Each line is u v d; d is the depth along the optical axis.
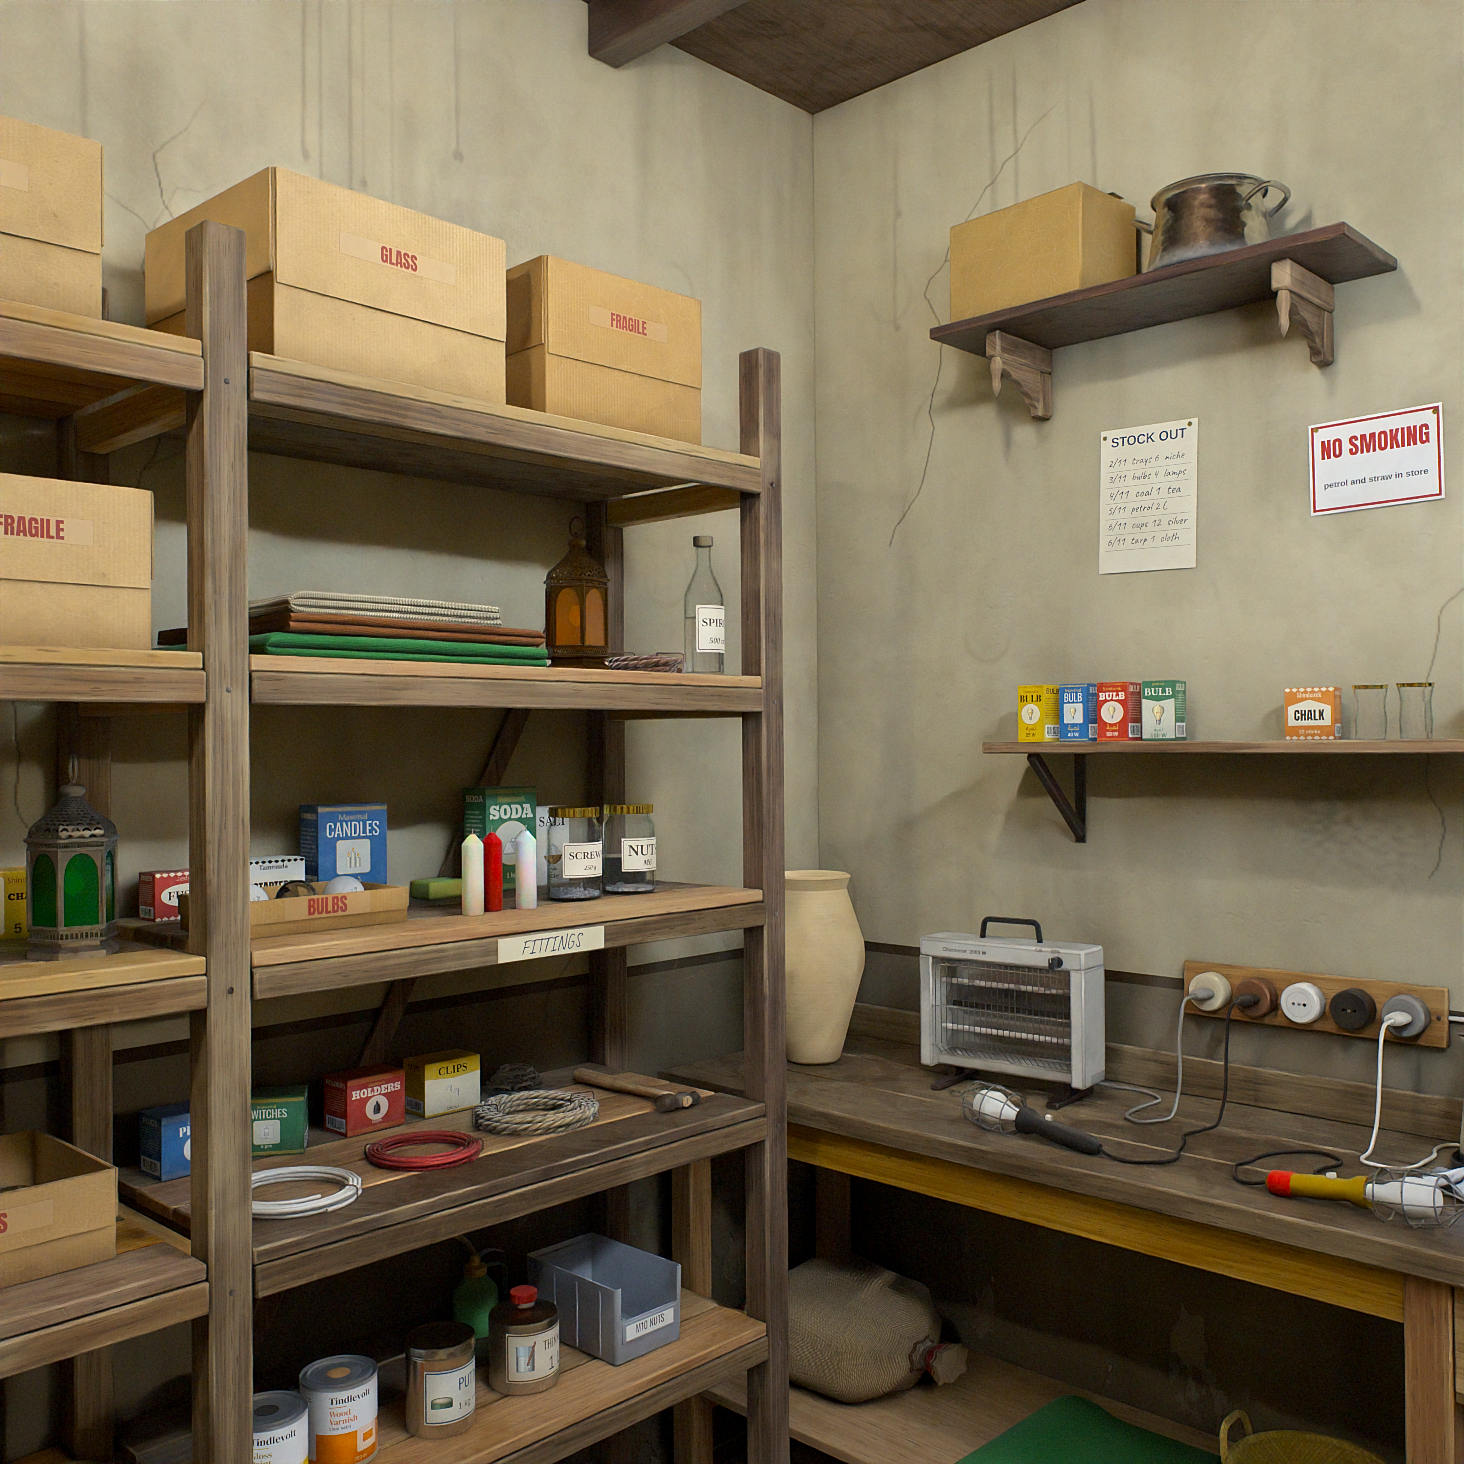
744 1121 2.366
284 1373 2.221
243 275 1.724
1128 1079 2.676
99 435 1.926
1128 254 2.620
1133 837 2.692
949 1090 2.640
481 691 1.972
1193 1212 2.019
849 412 3.181
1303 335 2.464
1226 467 2.562
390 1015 2.392
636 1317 2.262
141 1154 2.032
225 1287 1.694
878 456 3.123
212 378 1.694
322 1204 1.846
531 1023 2.636
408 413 1.890
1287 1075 2.463
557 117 2.703
